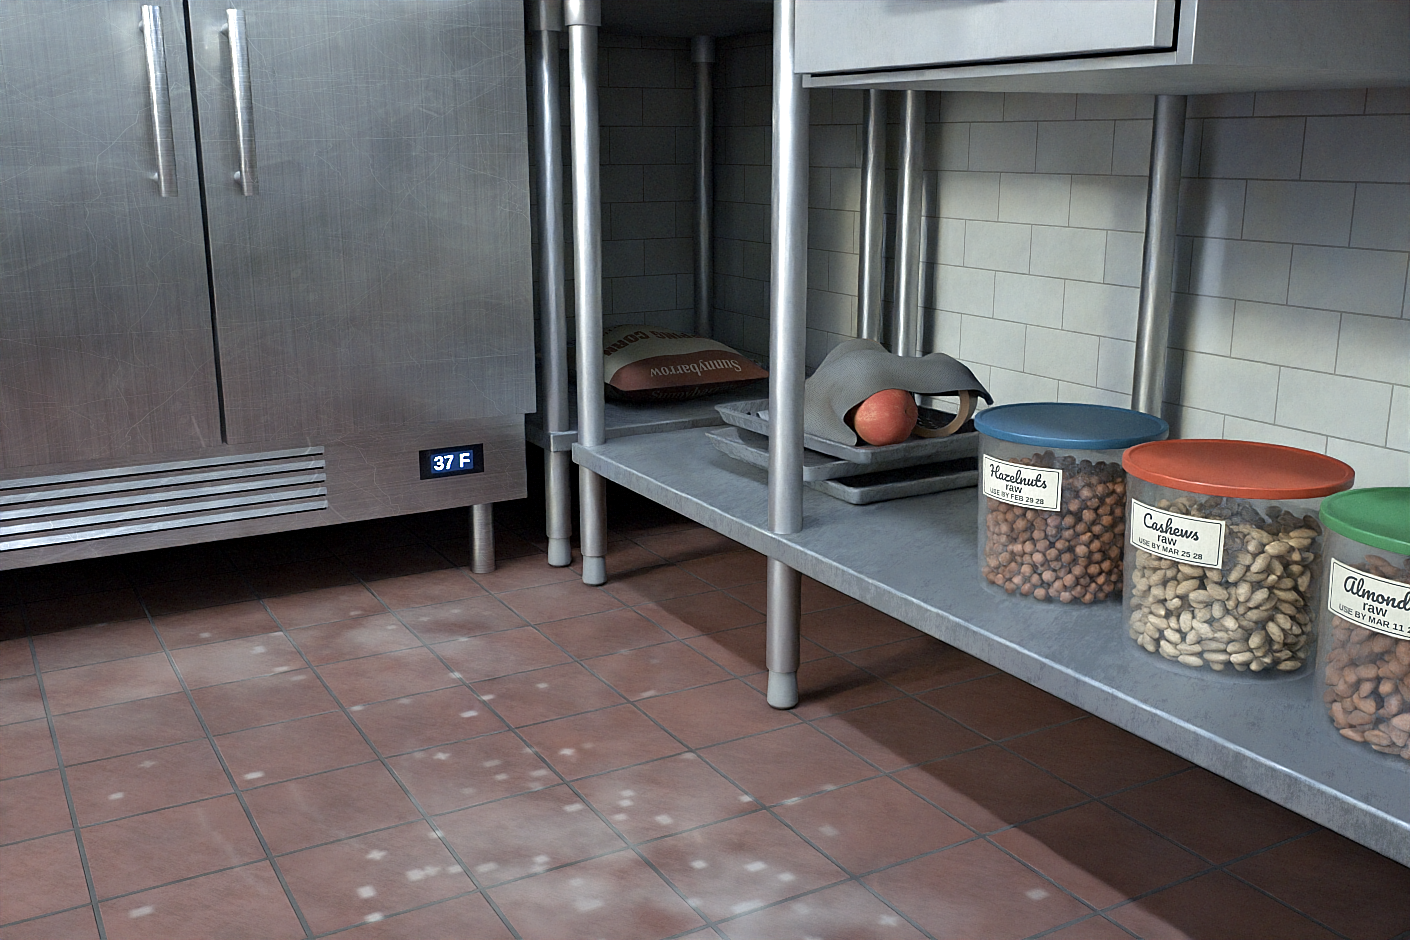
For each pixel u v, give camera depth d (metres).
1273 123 1.667
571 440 2.078
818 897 1.203
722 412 1.878
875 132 2.252
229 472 1.844
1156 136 1.725
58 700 1.628
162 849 1.287
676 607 1.947
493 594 2.003
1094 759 1.471
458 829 1.322
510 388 1.972
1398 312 1.554
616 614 1.919
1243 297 1.734
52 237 1.634
